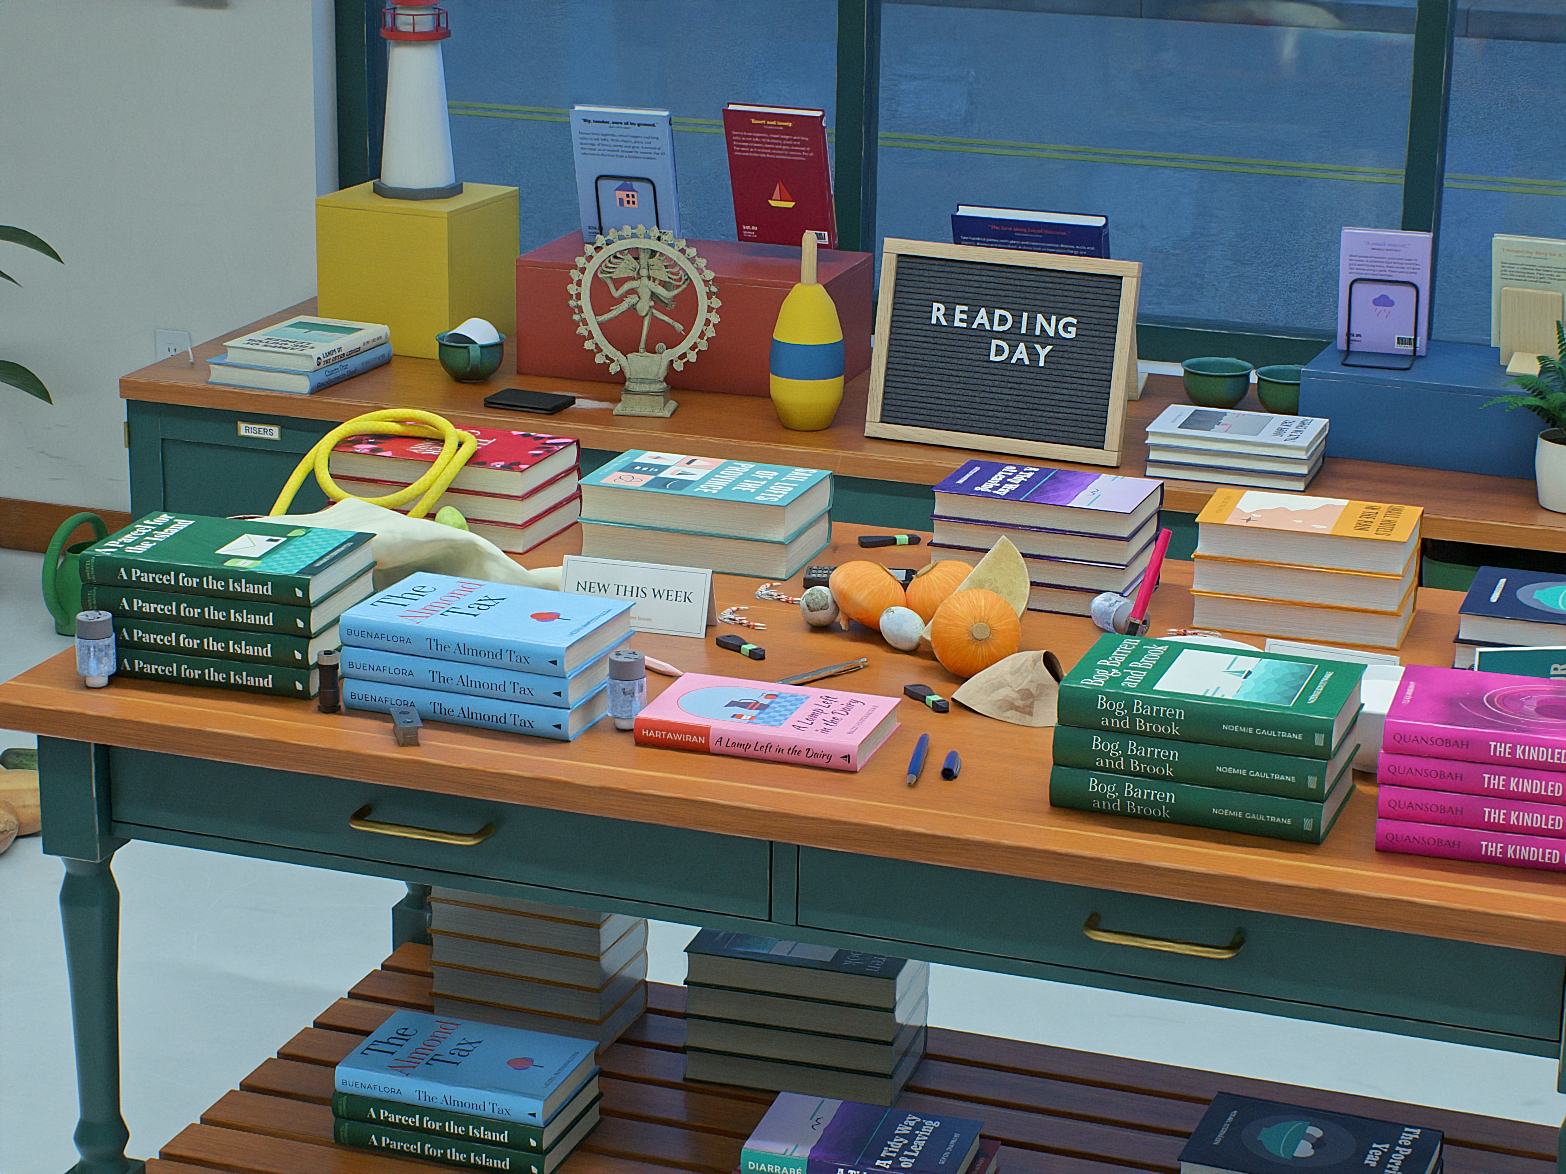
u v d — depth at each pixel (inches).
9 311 242.47
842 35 218.84
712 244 214.74
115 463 243.00
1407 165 208.72
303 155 230.88
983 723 123.38
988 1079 144.91
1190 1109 142.39
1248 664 115.90
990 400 194.05
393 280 214.54
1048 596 136.78
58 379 242.66
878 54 221.33
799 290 196.57
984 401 194.20
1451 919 107.32
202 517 130.64
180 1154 136.87
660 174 209.77
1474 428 190.82
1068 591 136.29
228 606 124.51
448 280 212.94
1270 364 215.23
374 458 145.08
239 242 234.48
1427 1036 111.33
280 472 207.68
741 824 115.11
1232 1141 134.12
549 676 120.33
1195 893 110.08
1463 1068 165.15
